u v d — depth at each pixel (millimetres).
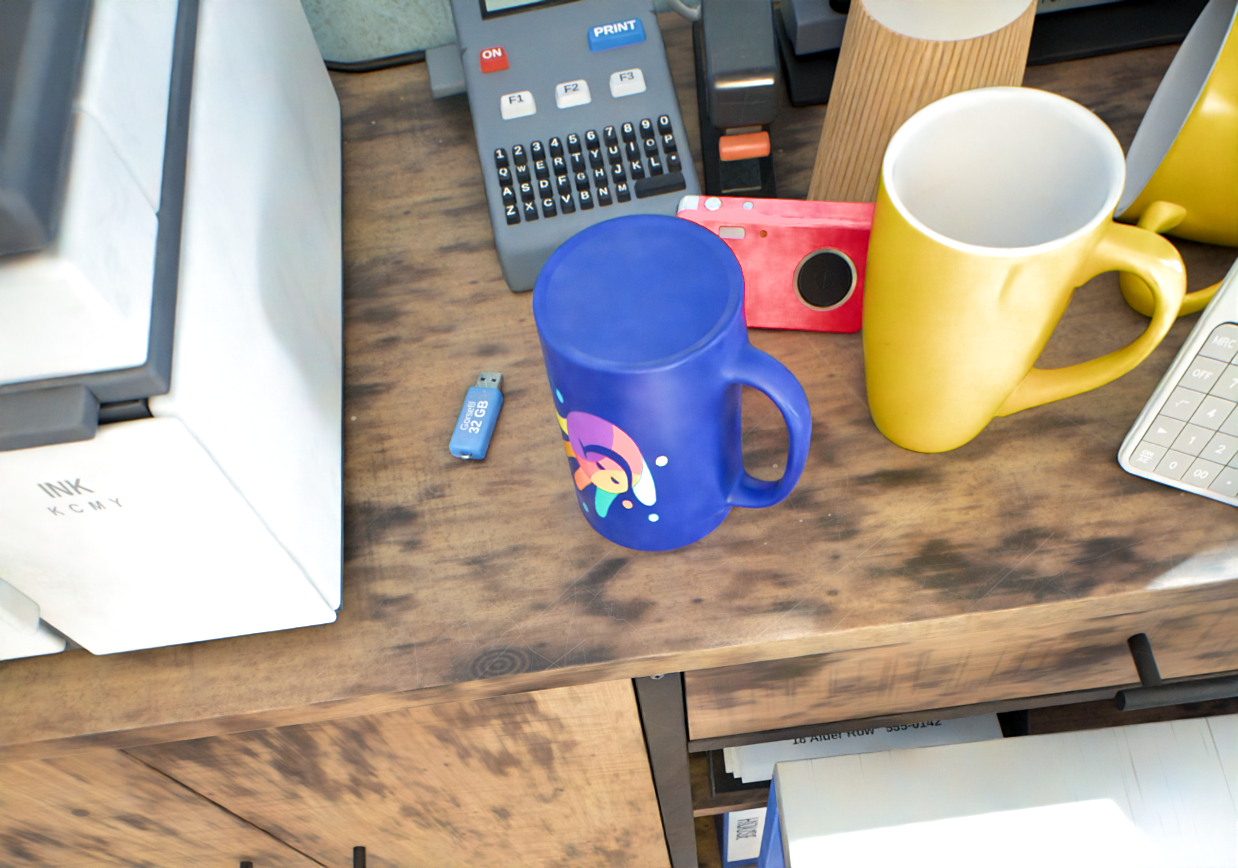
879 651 425
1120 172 286
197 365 270
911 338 321
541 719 455
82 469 267
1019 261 281
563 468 397
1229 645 463
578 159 408
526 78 423
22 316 225
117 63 248
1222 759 453
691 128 461
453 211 454
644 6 429
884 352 337
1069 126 301
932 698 486
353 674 371
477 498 395
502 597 378
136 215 247
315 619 358
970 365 323
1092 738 462
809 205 362
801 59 457
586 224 404
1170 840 442
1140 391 389
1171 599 366
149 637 356
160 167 265
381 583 384
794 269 381
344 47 505
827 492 383
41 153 209
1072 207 315
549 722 460
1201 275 407
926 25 327
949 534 372
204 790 492
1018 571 364
